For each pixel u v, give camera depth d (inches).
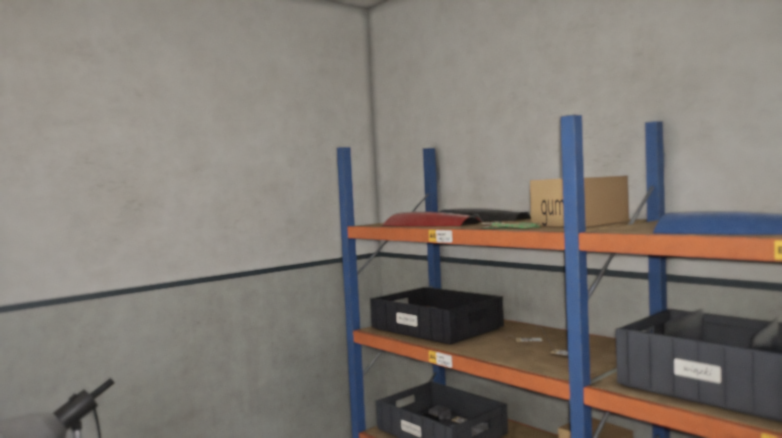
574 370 60.82
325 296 106.85
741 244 48.24
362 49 111.79
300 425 103.66
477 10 92.61
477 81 93.68
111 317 83.03
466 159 96.63
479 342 79.12
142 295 85.77
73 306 79.85
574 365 60.77
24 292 76.09
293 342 102.55
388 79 109.46
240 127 95.58
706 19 67.79
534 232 63.34
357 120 111.19
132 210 84.73
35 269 76.87
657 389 57.01
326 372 107.17
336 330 108.53
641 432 77.48
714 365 52.90
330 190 107.32
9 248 74.96
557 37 82.39
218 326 93.48
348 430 110.59
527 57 86.33
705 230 52.32
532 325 86.93
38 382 77.23
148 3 85.88
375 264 114.45
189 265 90.30
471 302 89.96
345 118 109.36
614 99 76.82
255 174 97.43
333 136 107.62
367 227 84.81
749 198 65.85
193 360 90.87
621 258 77.74
